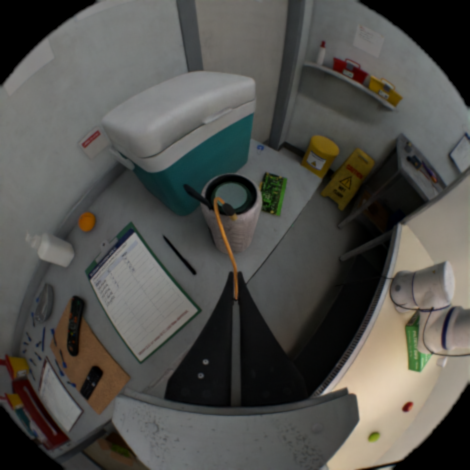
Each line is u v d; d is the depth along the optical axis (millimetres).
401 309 408
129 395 59
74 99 191
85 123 280
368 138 900
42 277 374
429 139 387
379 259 1240
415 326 337
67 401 207
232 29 312
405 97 330
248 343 93
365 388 341
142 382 287
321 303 1159
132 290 362
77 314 319
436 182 483
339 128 1051
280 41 485
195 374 74
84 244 413
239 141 359
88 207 456
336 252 1288
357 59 374
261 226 409
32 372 217
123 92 299
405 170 504
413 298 347
